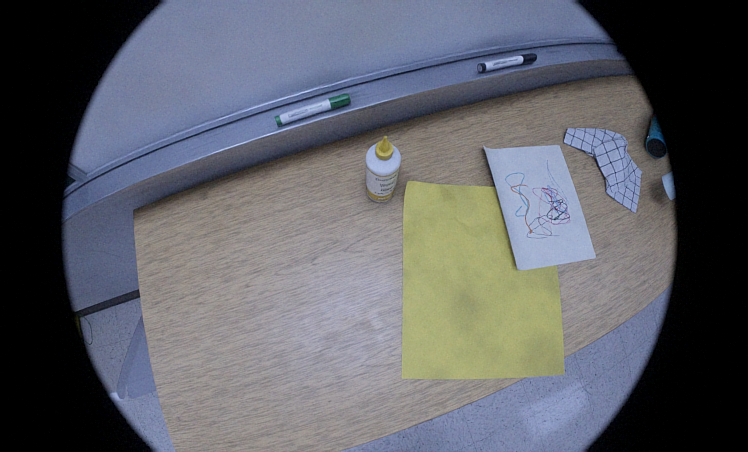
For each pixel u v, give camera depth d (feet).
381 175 1.459
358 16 1.163
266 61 1.229
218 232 1.807
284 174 1.922
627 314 1.634
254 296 1.691
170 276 1.723
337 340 1.620
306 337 1.625
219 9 0.920
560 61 1.639
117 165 1.411
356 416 1.501
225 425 1.476
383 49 1.389
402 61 1.510
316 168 1.934
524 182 1.896
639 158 1.975
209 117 1.414
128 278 3.214
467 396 1.526
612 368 3.684
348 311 1.666
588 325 1.624
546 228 1.802
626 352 3.740
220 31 1.008
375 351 1.602
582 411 3.526
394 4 1.154
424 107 2.072
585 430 3.431
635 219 1.824
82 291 3.002
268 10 1.003
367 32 1.260
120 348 3.792
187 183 1.945
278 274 1.729
